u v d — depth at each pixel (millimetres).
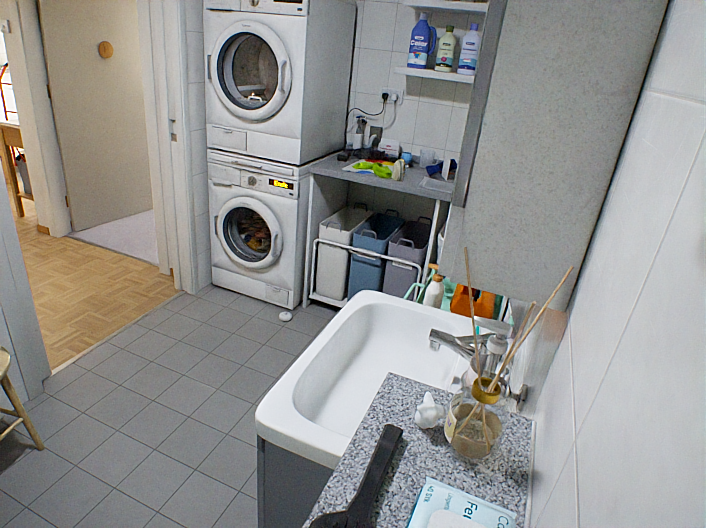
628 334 284
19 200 3533
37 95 2897
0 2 2687
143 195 3875
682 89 297
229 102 2307
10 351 1759
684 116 280
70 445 1710
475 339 449
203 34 2317
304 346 2443
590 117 454
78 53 3036
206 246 2810
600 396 307
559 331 549
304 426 842
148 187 3897
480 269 561
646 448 209
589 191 480
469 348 945
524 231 523
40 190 3201
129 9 3259
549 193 497
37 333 1911
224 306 2716
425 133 2646
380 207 2934
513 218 523
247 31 2127
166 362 2209
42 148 3025
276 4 2061
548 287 537
